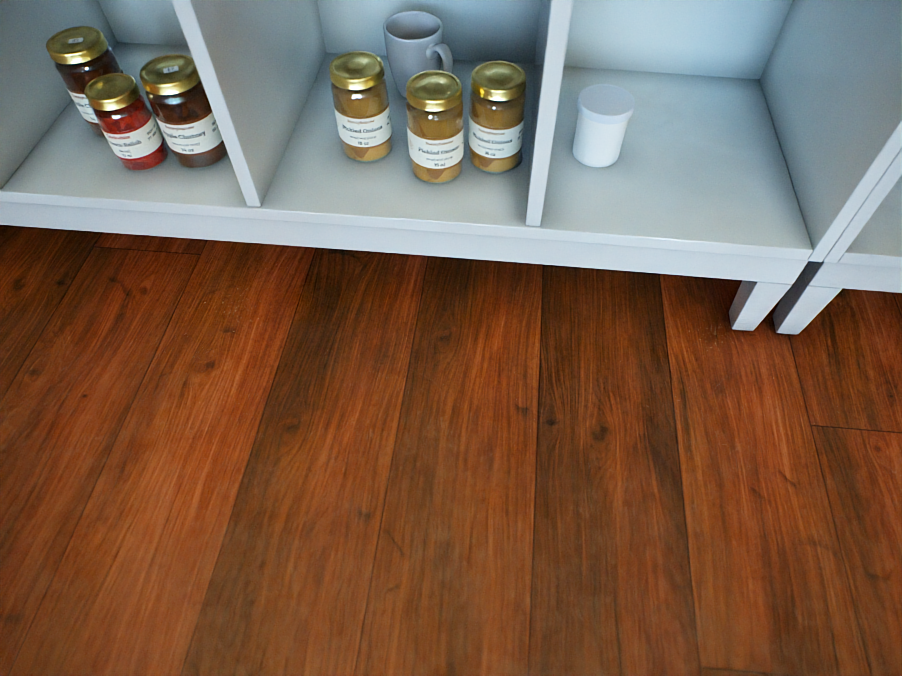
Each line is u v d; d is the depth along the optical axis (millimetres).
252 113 742
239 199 804
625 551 743
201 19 603
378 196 808
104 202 809
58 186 818
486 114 760
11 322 936
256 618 697
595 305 961
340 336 924
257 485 789
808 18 819
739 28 910
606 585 720
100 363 894
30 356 900
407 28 901
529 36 953
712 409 856
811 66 800
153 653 675
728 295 974
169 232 859
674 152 864
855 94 690
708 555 740
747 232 774
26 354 902
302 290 975
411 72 880
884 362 902
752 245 762
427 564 733
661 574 727
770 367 896
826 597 712
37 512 765
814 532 756
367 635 688
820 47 780
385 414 849
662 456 815
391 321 941
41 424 836
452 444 824
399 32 900
